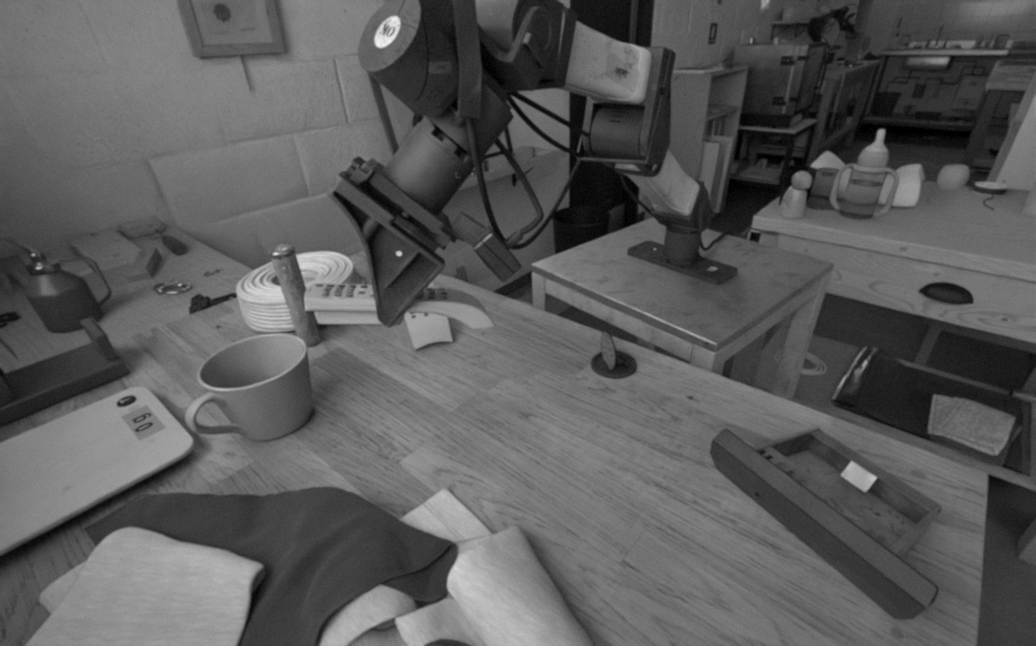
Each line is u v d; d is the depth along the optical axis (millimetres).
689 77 2973
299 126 1561
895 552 341
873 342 2234
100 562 367
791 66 3504
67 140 1167
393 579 348
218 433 474
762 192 4241
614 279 866
